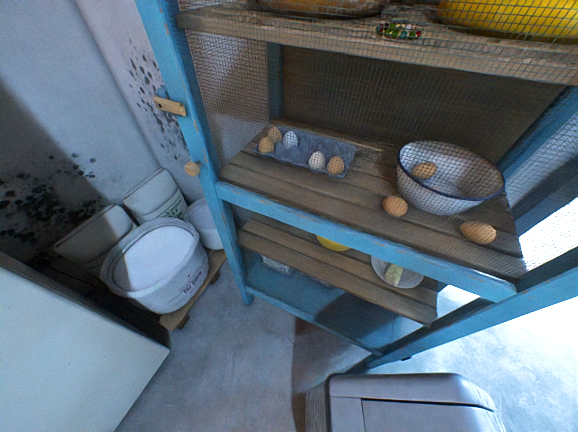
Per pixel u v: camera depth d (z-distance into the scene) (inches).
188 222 49.52
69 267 45.44
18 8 29.36
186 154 48.15
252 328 46.99
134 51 35.24
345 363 43.38
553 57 9.04
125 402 35.43
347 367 42.97
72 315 22.79
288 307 36.68
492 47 9.93
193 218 52.82
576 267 11.72
